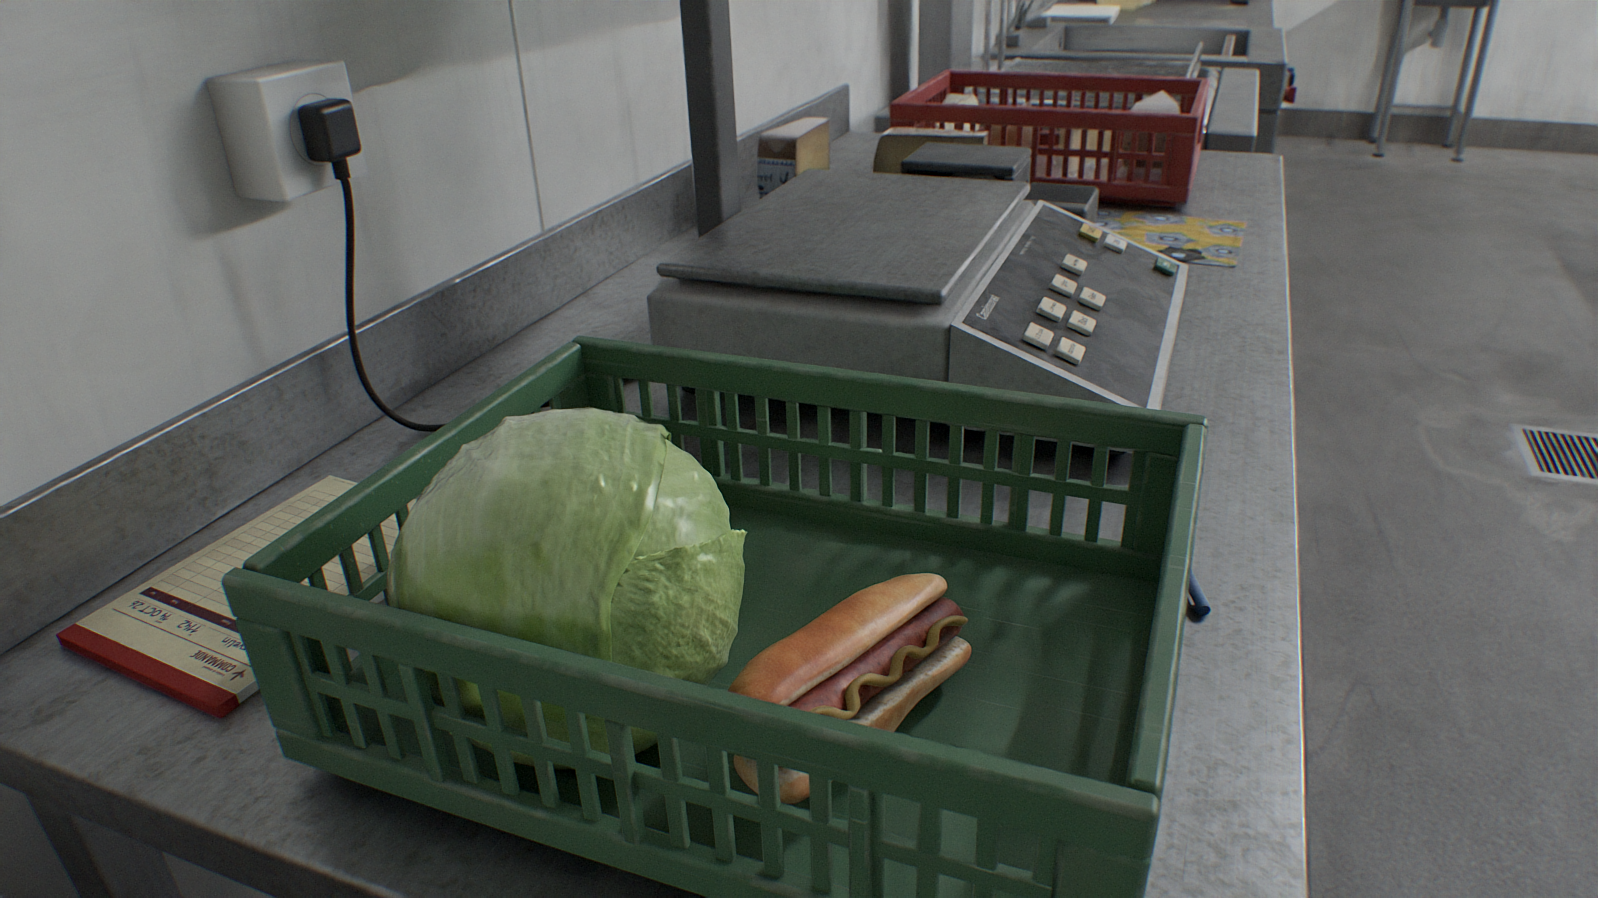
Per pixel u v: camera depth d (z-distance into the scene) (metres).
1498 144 5.388
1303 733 0.524
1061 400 0.591
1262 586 0.631
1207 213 1.335
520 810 0.455
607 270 1.175
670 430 0.701
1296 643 0.583
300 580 0.493
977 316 0.789
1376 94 5.496
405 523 0.470
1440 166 5.082
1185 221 1.302
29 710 0.564
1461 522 2.282
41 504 0.617
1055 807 0.340
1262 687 0.552
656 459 0.478
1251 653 0.577
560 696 0.408
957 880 0.435
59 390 0.649
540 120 1.071
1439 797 1.601
